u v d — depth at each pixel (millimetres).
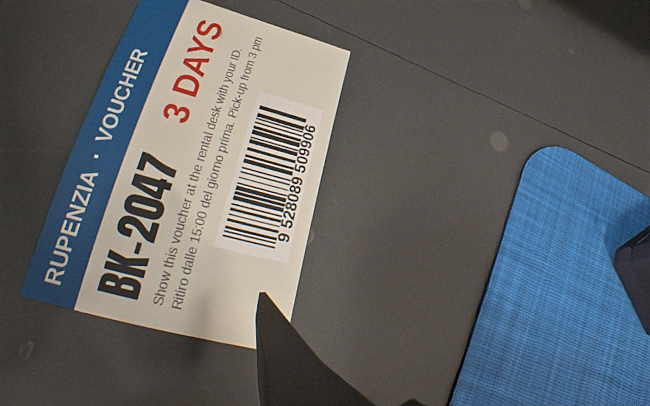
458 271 258
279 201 228
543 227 288
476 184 281
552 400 251
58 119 197
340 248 235
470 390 234
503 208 284
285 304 213
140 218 198
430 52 300
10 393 153
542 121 320
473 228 271
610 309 288
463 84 302
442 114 288
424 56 297
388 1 300
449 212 268
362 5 290
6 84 190
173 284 195
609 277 296
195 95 228
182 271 199
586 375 265
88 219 188
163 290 193
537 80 330
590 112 342
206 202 213
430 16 310
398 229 252
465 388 233
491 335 250
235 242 213
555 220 294
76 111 201
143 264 193
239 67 243
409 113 279
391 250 246
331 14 279
